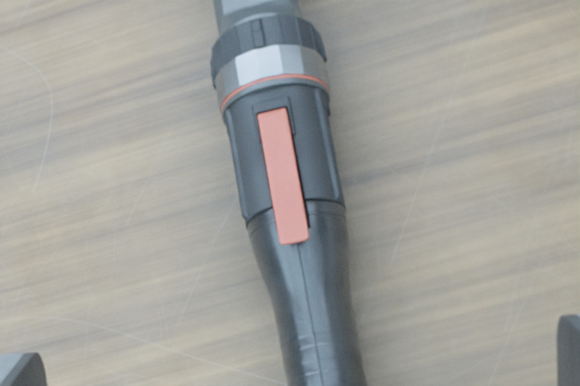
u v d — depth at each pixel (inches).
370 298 13.37
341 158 13.92
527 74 13.55
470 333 12.95
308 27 13.32
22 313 14.57
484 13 13.90
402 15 14.19
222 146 14.40
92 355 14.15
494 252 13.11
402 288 13.30
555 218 13.02
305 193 12.43
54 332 14.38
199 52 14.84
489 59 13.73
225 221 14.13
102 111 15.01
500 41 13.75
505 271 13.02
